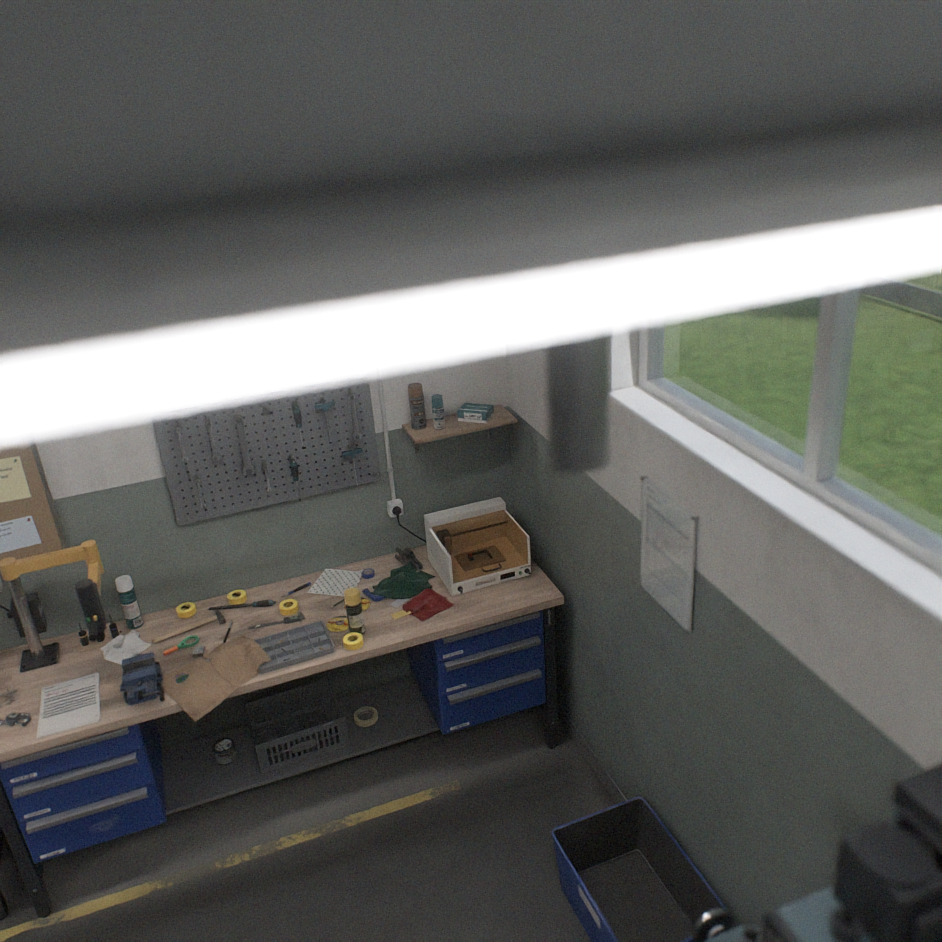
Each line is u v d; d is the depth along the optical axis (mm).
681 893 3368
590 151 535
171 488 3730
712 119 555
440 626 3702
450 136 502
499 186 494
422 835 3837
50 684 3526
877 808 2242
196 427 3689
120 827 3541
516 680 3936
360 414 3902
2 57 415
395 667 4539
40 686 3519
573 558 3811
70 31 420
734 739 2843
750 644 2638
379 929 3446
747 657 2668
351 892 3604
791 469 2452
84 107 434
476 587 3921
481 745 4296
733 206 618
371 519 4154
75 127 436
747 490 2443
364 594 3952
